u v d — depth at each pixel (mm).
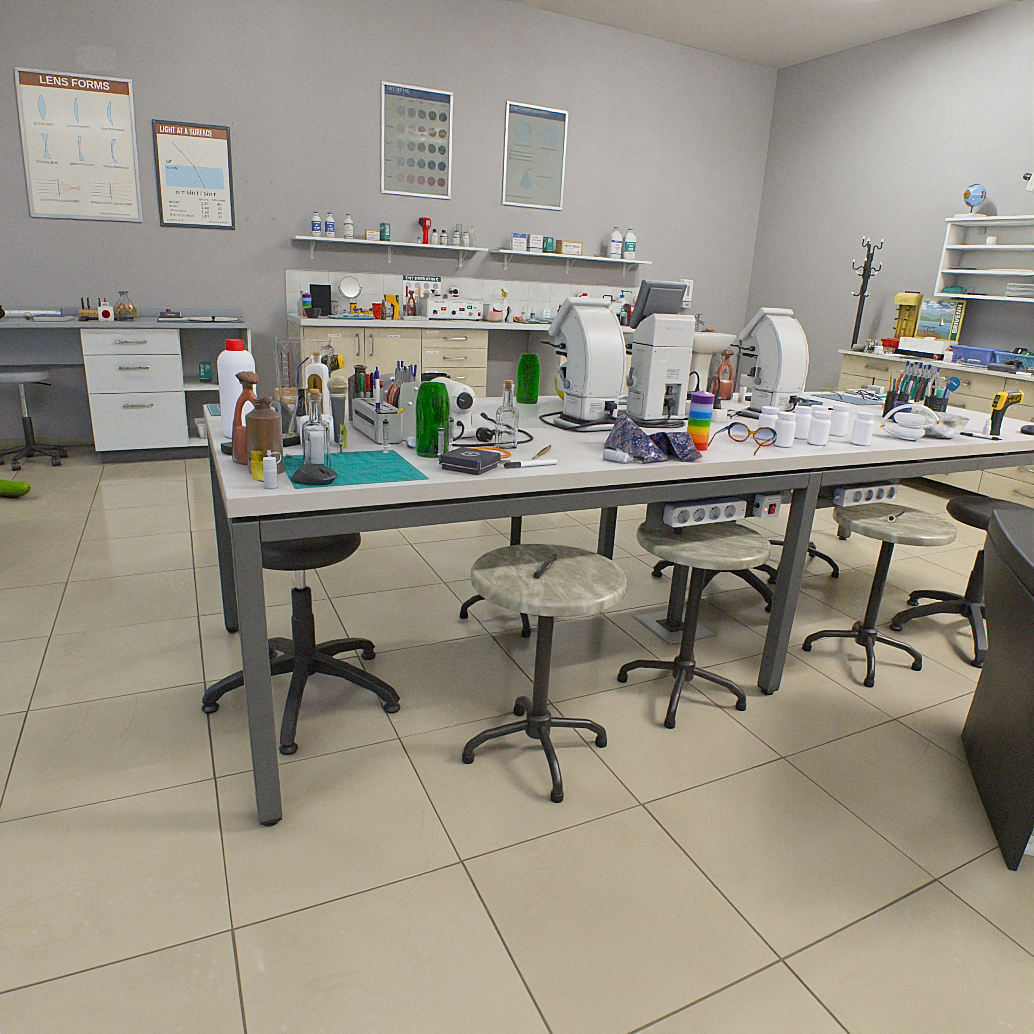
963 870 1482
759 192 6327
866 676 2208
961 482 4340
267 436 1384
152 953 1205
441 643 2344
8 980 1129
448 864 1449
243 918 1290
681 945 1287
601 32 5253
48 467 4089
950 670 2329
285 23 4368
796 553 1971
